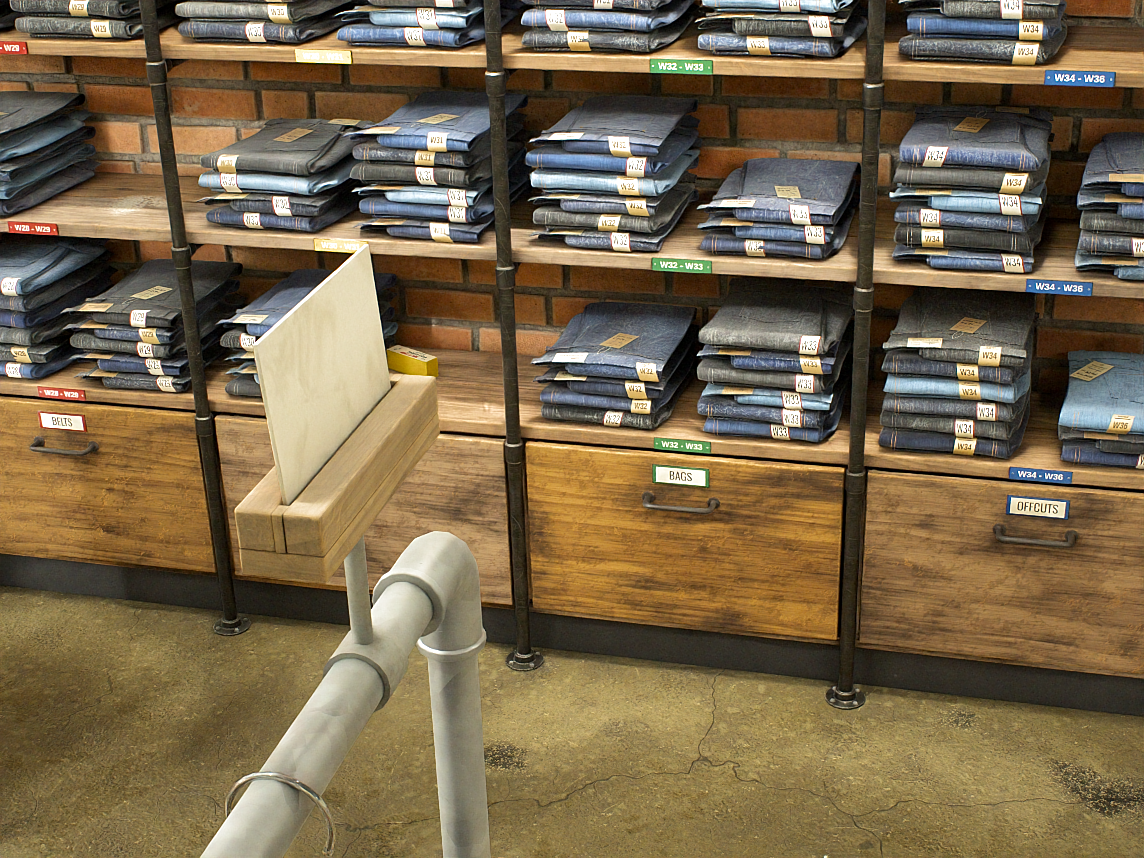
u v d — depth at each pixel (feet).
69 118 10.831
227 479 10.609
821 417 9.561
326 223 9.905
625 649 10.586
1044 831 8.951
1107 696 9.869
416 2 9.023
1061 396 10.112
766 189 9.386
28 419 10.804
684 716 10.012
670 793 9.344
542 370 10.710
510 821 9.161
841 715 9.974
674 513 9.899
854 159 9.898
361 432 2.360
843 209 9.420
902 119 9.741
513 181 10.099
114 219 10.208
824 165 9.729
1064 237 9.390
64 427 10.749
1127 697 9.839
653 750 9.713
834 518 9.648
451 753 2.969
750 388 9.575
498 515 10.214
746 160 10.071
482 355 10.967
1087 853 8.779
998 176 8.650
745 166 9.853
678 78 9.967
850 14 8.842
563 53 8.978
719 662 10.450
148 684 10.492
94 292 11.147
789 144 9.999
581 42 8.904
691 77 9.943
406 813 9.251
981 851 8.819
